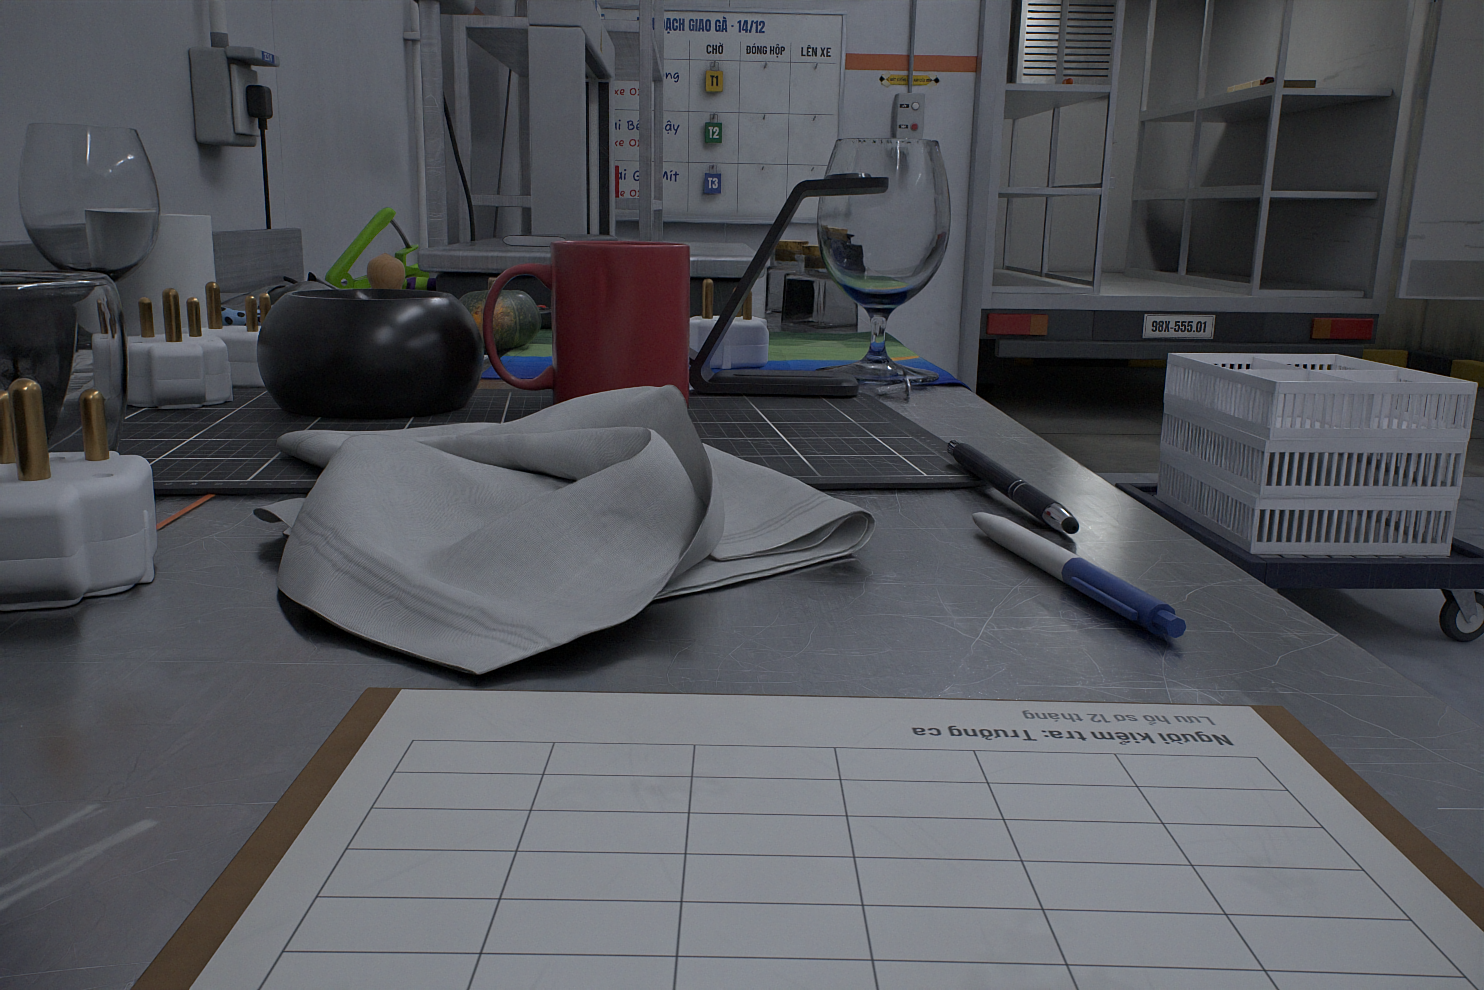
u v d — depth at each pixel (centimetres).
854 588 42.3
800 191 81.5
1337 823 25.9
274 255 169.5
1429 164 582.0
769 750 28.7
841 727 30.0
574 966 20.4
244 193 181.8
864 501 55.1
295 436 59.0
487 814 25.4
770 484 49.7
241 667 34.1
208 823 25.7
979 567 45.2
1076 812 26.1
